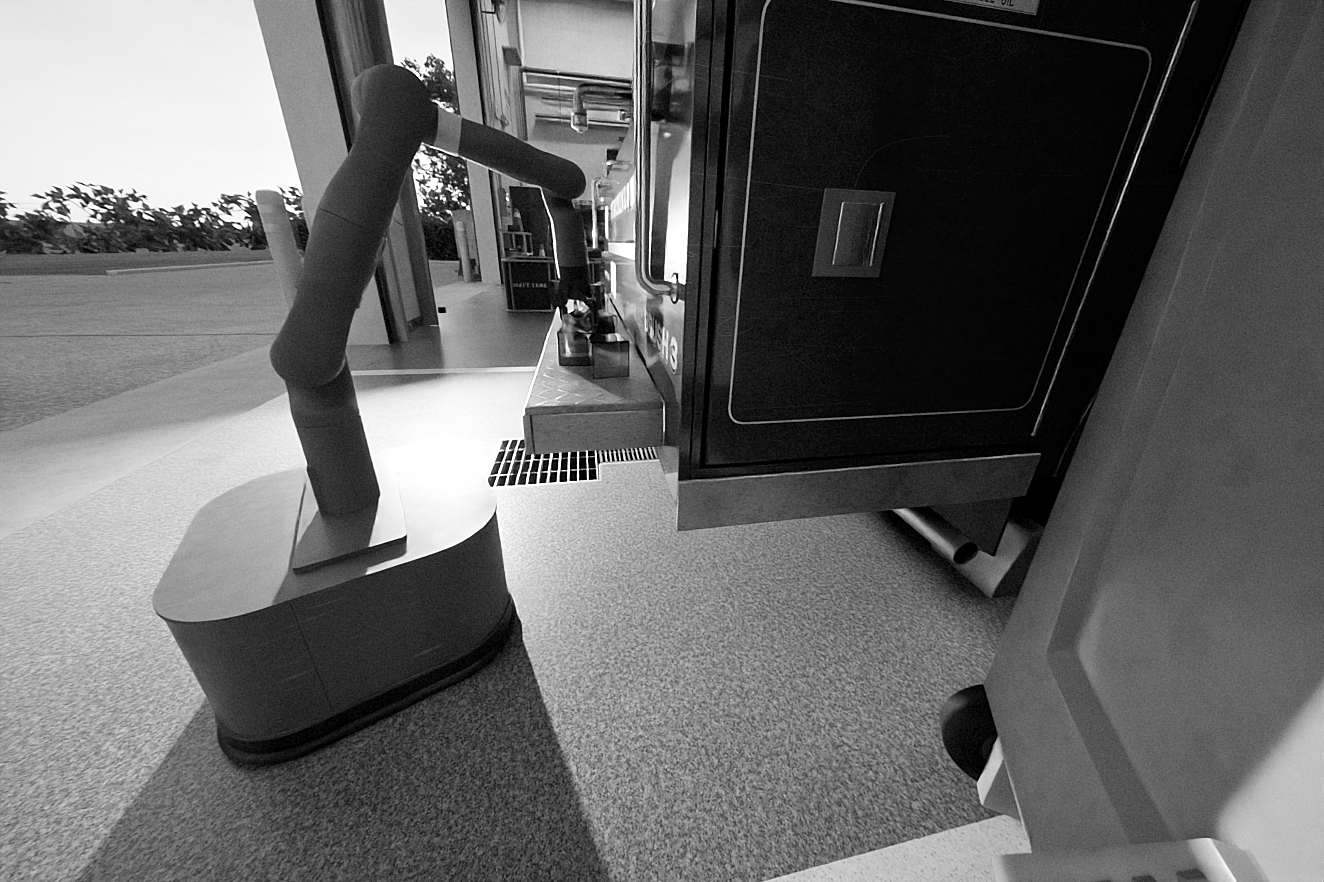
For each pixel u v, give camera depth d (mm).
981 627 961
